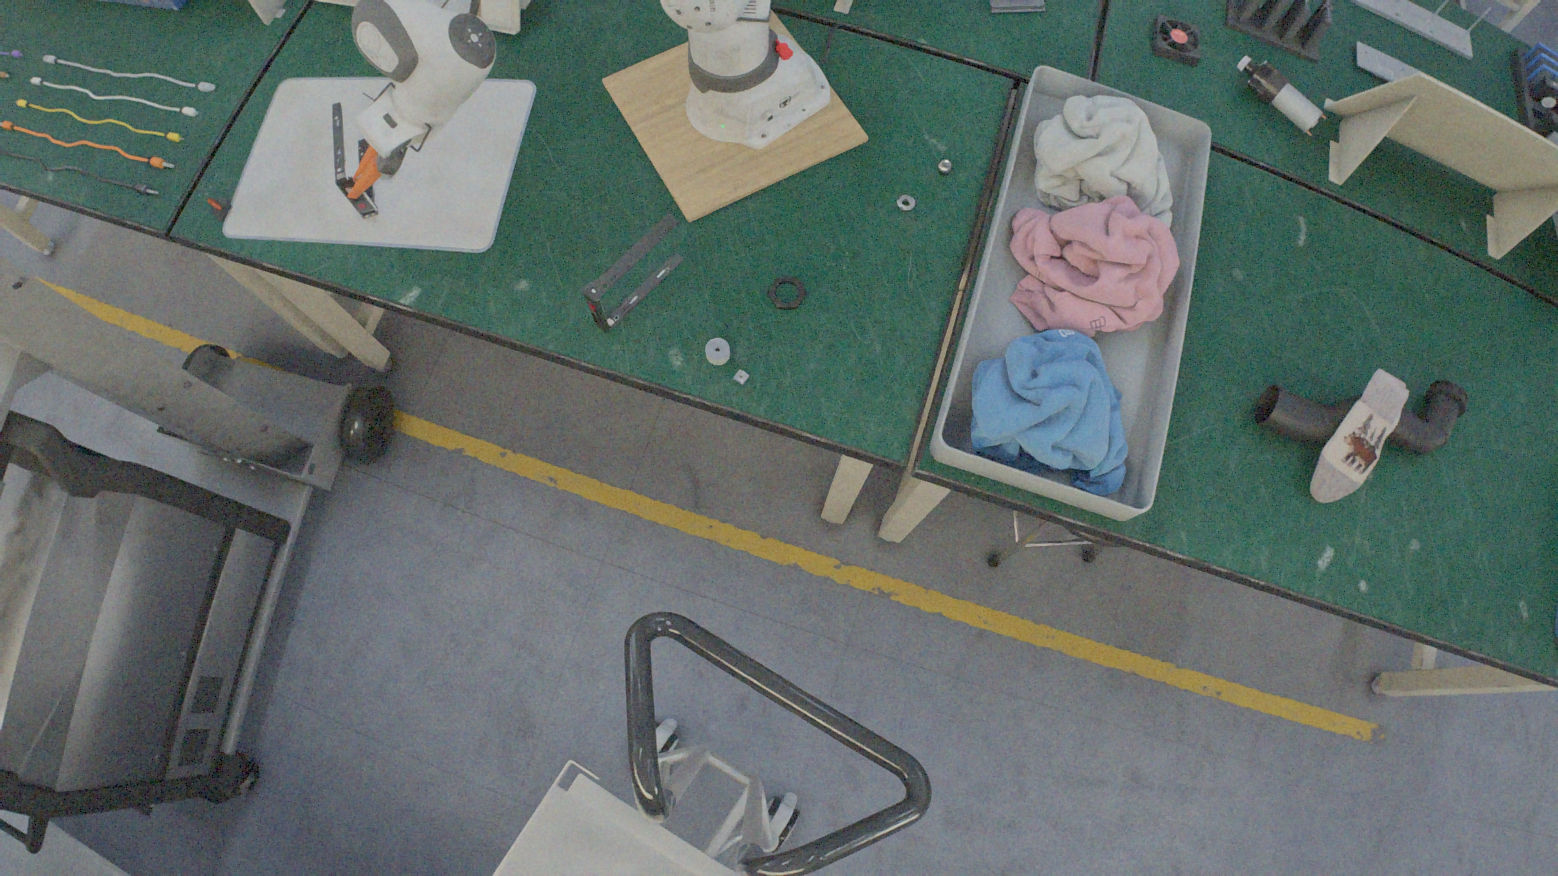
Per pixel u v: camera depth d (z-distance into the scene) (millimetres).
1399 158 1314
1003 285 1232
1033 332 1213
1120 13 1381
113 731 1294
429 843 1746
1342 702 1811
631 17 1370
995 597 1890
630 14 1372
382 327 2064
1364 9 1410
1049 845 1744
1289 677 1830
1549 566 1117
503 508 1945
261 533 1679
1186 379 1199
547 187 1281
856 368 1202
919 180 1282
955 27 1365
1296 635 1856
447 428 1994
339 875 1721
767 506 1946
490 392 2017
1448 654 1833
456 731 1813
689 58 1164
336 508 1944
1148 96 1332
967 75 1337
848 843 815
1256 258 1253
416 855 1738
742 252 1250
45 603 1126
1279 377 1201
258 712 1815
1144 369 1199
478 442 1985
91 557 1206
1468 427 1180
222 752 1660
